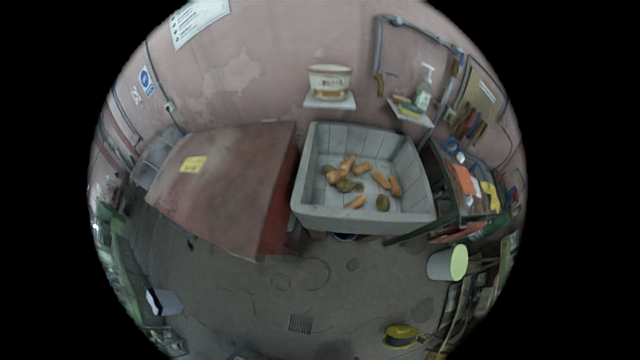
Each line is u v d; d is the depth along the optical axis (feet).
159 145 1.914
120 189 6.028
